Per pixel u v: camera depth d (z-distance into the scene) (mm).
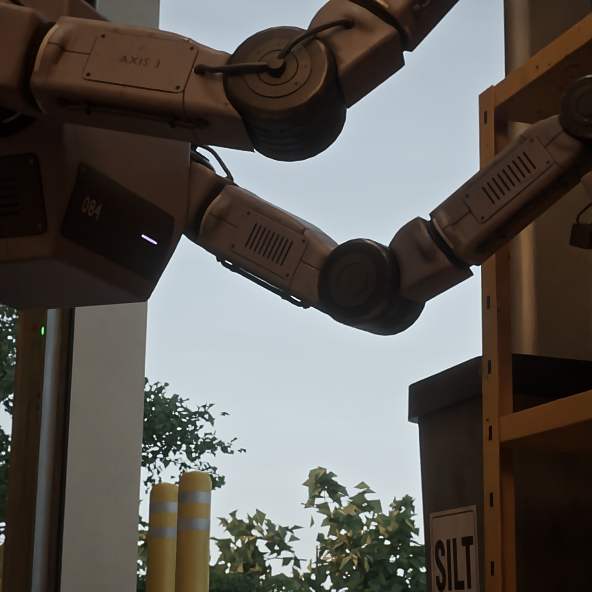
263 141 1333
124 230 1587
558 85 1702
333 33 1326
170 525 7195
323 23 1316
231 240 1725
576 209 2425
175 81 1328
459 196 1584
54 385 6591
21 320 7326
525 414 1631
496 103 1773
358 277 1611
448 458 1966
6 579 7029
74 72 1353
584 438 1634
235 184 1781
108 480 6483
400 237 1610
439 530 1977
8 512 6875
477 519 1876
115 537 6438
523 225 1584
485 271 1751
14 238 1494
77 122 1398
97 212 1532
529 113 1792
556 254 2394
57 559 6351
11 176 1484
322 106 1300
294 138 1318
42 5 1506
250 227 1714
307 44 1310
